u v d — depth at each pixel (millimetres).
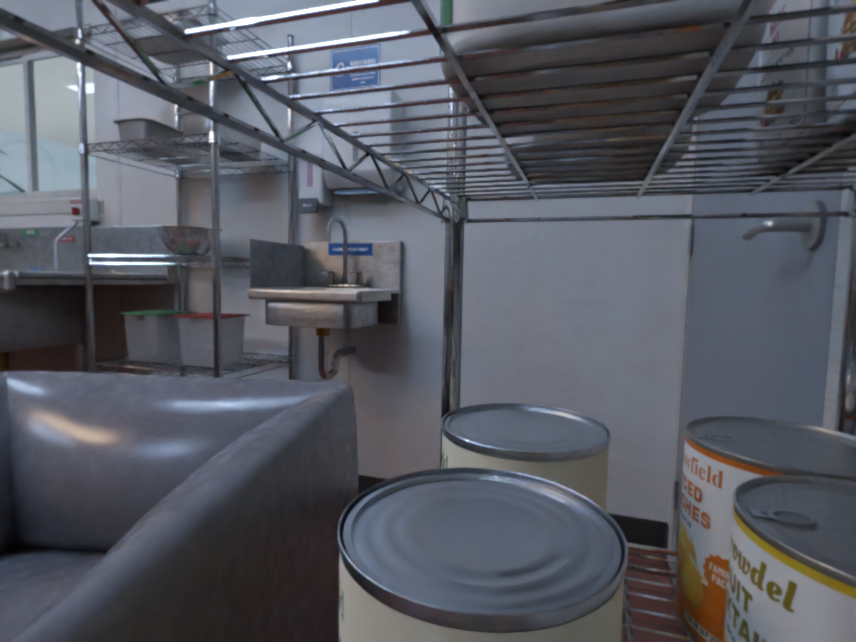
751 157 395
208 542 388
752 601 279
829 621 238
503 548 257
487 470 352
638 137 349
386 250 1904
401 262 1903
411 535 268
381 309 1928
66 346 2514
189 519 381
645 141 371
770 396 811
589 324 1720
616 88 274
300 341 2085
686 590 443
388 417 1983
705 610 419
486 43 226
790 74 392
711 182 496
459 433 446
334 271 1980
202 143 1606
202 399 836
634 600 1411
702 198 1375
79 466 769
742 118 306
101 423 806
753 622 277
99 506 750
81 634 267
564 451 404
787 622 256
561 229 1727
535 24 215
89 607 280
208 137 1699
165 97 204
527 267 1773
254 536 468
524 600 215
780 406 768
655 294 1649
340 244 1963
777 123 416
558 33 214
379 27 1883
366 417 2014
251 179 2105
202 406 824
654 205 1631
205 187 2182
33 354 2593
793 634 253
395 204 1912
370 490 316
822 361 639
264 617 491
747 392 926
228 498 430
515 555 251
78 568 697
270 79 260
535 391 1794
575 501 308
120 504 748
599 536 270
